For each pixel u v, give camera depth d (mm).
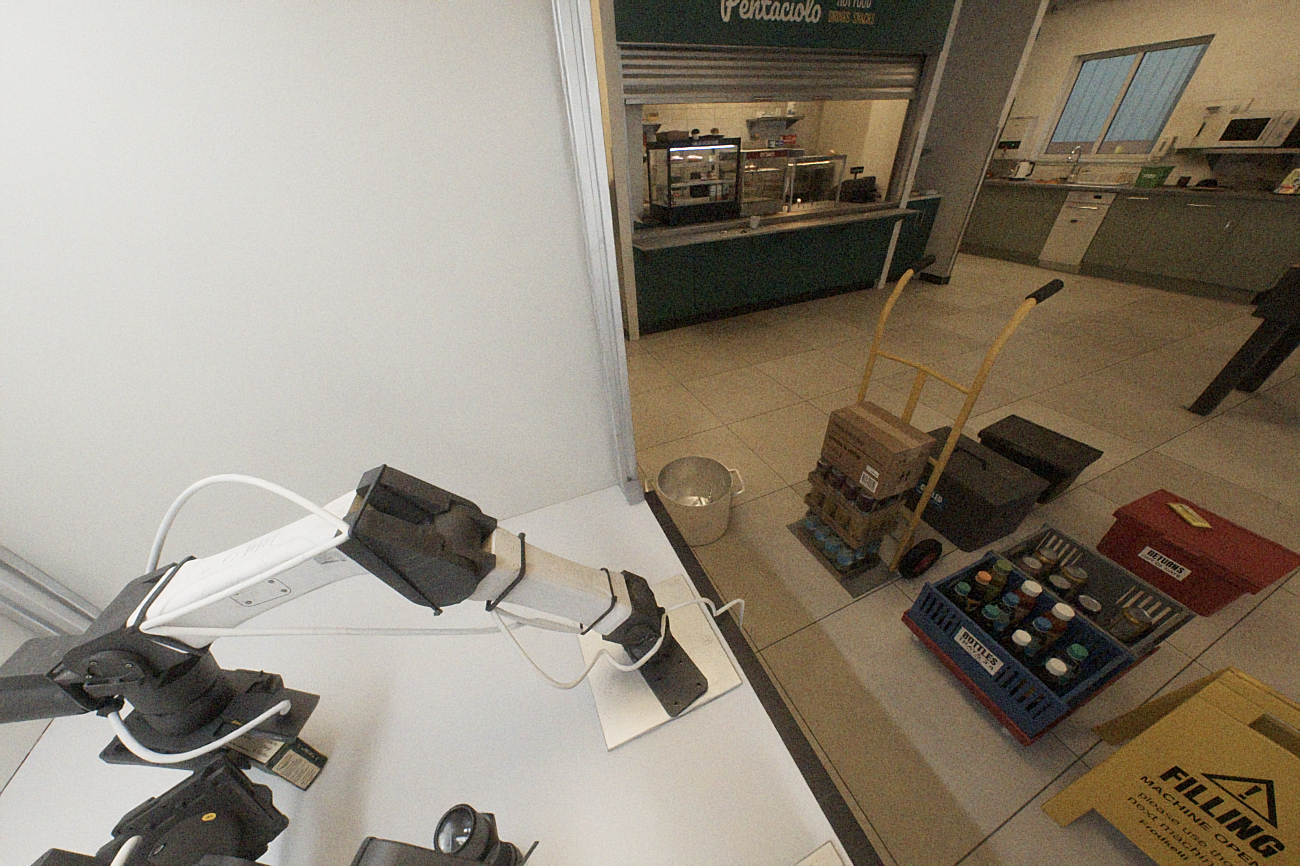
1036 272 5131
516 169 564
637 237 3417
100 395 520
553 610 475
